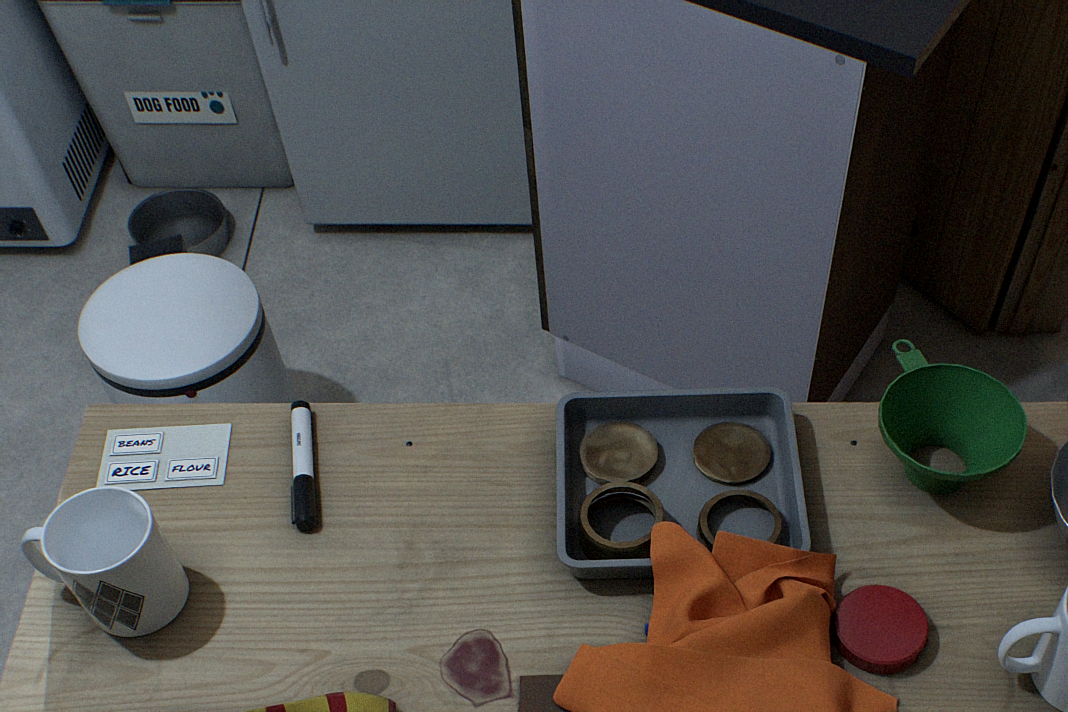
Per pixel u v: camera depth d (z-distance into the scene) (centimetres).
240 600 100.0
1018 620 99.7
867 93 152.4
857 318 204.6
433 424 110.3
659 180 178.1
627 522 104.3
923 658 97.7
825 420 111.0
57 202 233.2
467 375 228.1
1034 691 96.2
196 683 95.9
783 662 94.8
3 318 234.9
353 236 248.2
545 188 191.9
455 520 104.6
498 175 233.7
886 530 104.4
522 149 228.8
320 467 107.5
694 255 186.1
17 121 218.1
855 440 109.7
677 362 207.6
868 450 109.1
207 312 176.0
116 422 110.1
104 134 253.6
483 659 97.3
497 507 105.4
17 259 243.7
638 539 99.3
